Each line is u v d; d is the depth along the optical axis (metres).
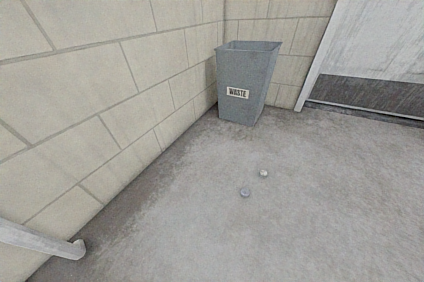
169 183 0.782
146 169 0.860
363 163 0.814
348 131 1.018
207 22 0.943
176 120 0.979
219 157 0.900
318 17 0.861
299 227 0.598
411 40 0.871
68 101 0.468
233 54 0.846
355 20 0.930
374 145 0.909
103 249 0.576
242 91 0.966
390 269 0.492
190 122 1.139
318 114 1.189
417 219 0.598
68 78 0.451
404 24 0.848
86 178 0.590
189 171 0.833
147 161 0.862
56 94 0.439
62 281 0.512
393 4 0.826
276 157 0.877
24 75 0.377
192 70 0.962
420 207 0.631
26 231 0.368
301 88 1.126
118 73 0.572
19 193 0.436
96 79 0.515
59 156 0.492
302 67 1.044
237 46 1.070
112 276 0.515
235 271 0.508
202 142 1.009
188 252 0.555
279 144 0.957
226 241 0.575
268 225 0.609
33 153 0.436
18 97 0.379
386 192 0.687
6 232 0.333
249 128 1.098
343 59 1.062
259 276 0.496
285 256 0.532
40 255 0.534
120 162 0.705
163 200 0.713
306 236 0.574
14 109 0.380
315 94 1.281
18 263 0.486
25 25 0.355
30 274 0.525
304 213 0.637
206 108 1.296
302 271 0.500
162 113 0.846
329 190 0.708
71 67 0.449
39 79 0.401
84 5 0.432
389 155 0.846
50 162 0.476
